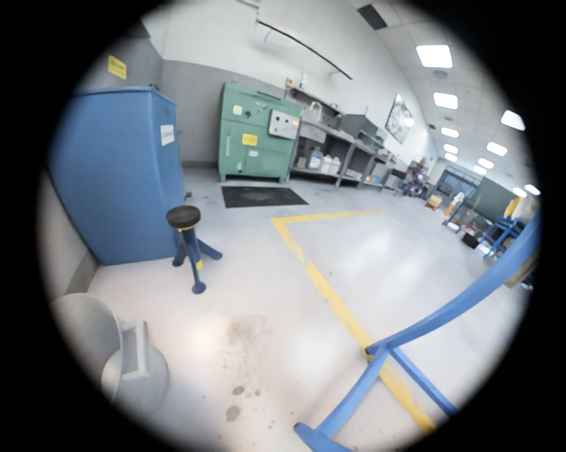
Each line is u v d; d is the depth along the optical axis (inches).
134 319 12.18
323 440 4.80
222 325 16.01
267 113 47.75
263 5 30.38
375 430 7.45
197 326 14.87
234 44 39.35
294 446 6.43
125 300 13.35
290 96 65.92
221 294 19.61
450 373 11.90
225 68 44.93
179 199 25.39
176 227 14.34
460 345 16.15
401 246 47.49
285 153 62.09
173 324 13.93
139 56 17.46
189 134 55.45
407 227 68.99
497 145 77.99
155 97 10.23
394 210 92.95
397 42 52.22
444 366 13.21
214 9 25.47
